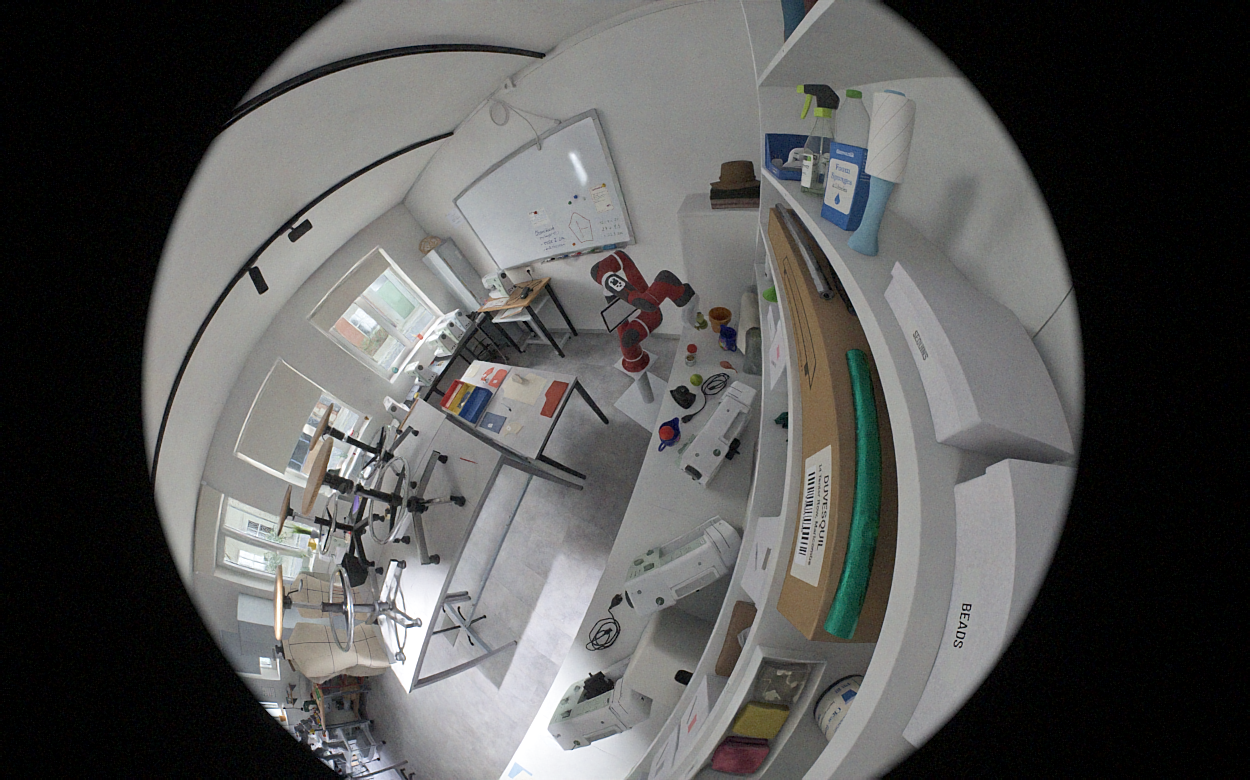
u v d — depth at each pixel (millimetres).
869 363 223
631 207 1299
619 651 565
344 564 681
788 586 189
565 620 1176
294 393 1051
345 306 1446
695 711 177
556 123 859
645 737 289
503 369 1758
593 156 1026
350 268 1360
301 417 1131
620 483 1684
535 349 3031
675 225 1311
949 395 58
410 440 1290
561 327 2968
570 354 2719
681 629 473
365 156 478
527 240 1802
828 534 160
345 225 949
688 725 155
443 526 825
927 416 75
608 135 895
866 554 110
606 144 937
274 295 577
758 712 91
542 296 2522
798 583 172
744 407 711
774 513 417
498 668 969
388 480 1147
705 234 937
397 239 1729
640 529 840
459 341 2451
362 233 1342
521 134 958
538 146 1001
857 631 80
